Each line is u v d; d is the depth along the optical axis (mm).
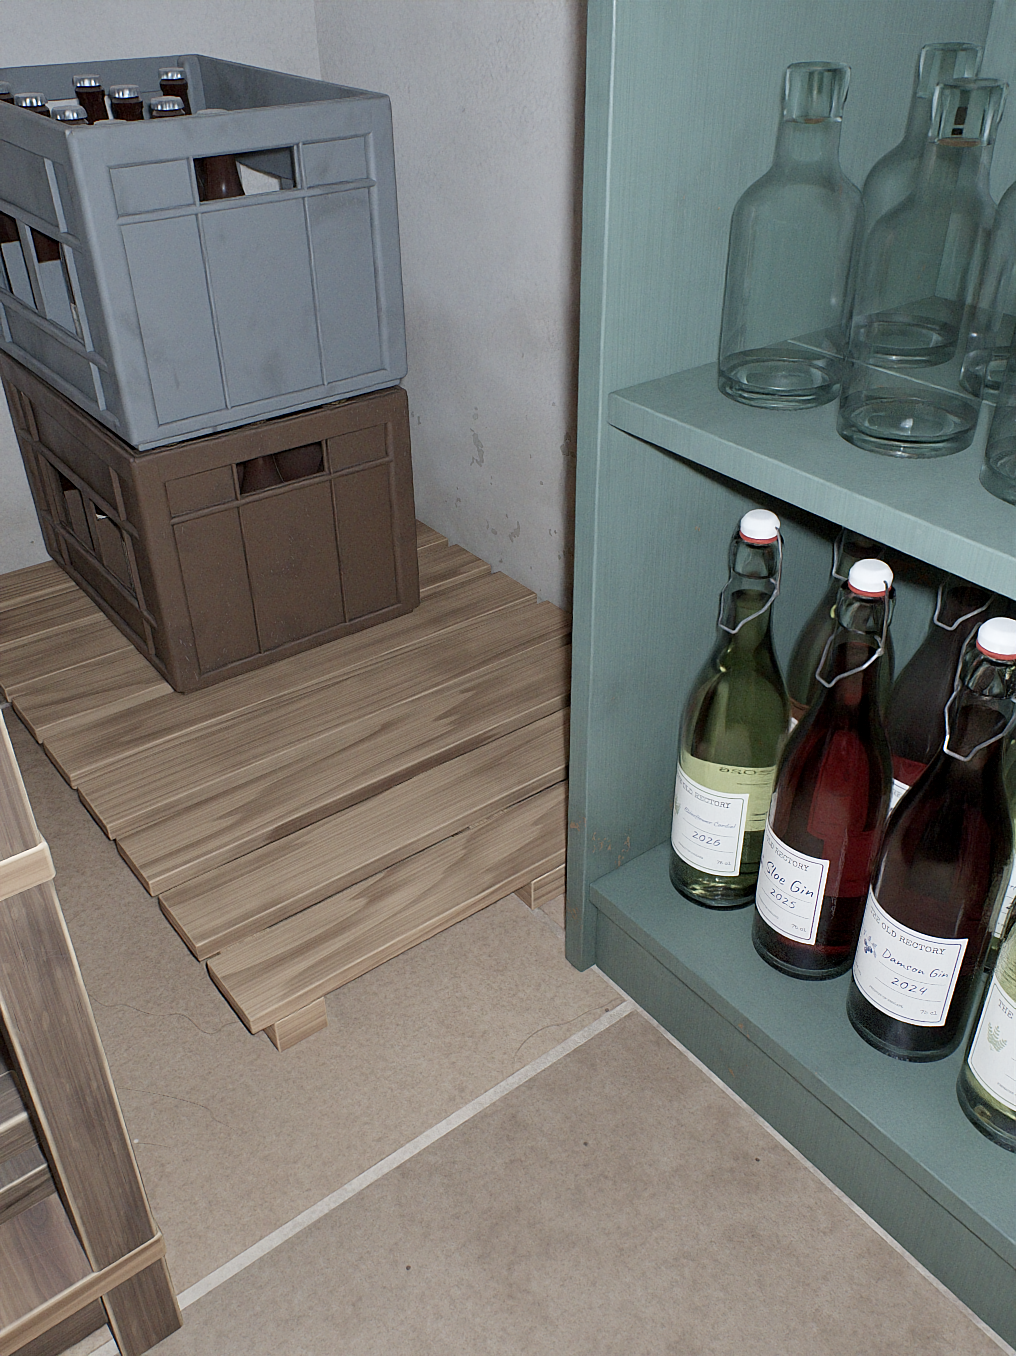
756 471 633
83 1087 607
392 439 1236
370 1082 900
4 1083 713
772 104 688
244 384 1115
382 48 1336
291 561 1237
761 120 688
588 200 657
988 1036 712
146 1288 709
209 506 1147
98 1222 658
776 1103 846
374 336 1180
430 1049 925
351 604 1310
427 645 1340
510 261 1284
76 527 1380
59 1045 585
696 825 868
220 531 1170
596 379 704
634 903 912
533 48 1144
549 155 1177
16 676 1273
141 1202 673
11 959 544
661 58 626
